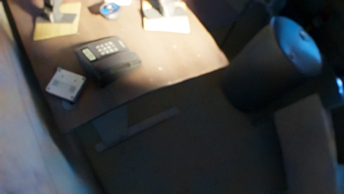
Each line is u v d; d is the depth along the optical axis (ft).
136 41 2.120
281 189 5.060
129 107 4.497
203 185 4.794
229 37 4.624
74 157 3.056
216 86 4.676
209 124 4.717
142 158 4.606
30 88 2.139
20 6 1.865
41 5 1.911
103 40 1.955
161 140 4.623
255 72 3.196
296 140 3.393
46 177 1.530
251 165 4.904
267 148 4.932
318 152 2.873
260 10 4.669
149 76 2.172
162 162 4.658
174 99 4.590
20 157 1.199
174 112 4.481
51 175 1.669
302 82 2.739
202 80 4.629
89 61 1.865
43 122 2.147
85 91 2.109
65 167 2.258
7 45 1.711
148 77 2.172
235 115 4.776
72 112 2.111
